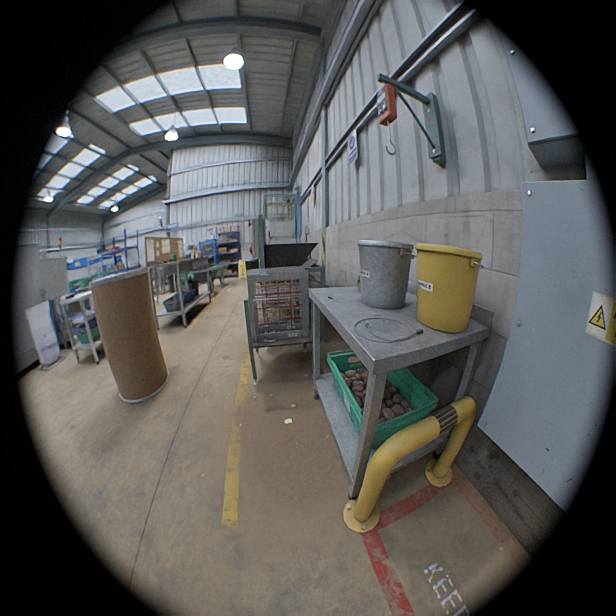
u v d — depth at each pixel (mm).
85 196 5074
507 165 406
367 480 482
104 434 645
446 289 516
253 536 484
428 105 646
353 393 1019
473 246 648
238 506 599
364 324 639
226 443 923
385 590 277
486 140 472
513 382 354
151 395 1126
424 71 603
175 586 200
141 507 412
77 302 1248
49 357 881
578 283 156
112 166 4487
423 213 944
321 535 513
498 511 359
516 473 347
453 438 608
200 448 850
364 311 767
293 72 3206
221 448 884
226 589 263
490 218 529
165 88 2576
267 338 1492
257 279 1364
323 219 2991
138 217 10029
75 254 6144
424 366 1041
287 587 313
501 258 511
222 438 951
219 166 6503
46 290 970
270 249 1874
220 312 3195
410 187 1076
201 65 2368
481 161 526
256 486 710
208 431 978
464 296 496
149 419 923
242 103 4381
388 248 707
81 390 858
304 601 269
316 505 643
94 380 1047
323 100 2265
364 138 1520
